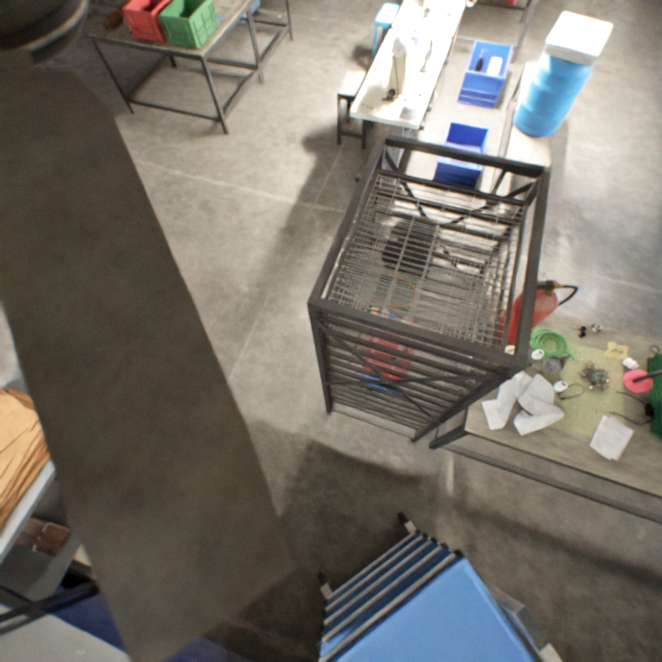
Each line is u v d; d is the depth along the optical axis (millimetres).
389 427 2297
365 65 4216
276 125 3805
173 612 182
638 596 2012
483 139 3473
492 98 3734
